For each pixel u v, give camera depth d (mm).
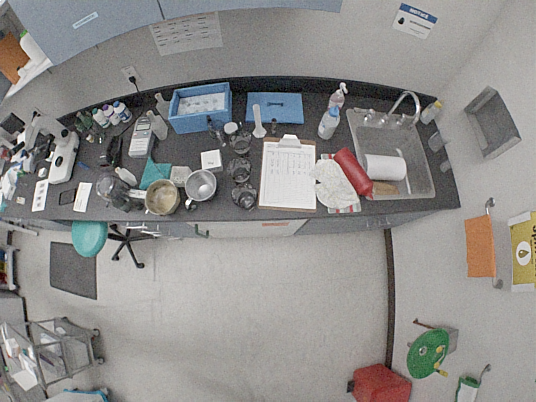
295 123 938
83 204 828
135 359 1359
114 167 857
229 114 866
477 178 700
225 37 691
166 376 1328
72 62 593
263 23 636
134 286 1568
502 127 490
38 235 1667
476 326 570
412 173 994
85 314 1452
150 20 331
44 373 1086
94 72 704
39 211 825
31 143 597
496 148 497
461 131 775
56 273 1544
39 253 1604
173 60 769
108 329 1429
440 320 867
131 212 825
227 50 758
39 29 201
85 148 931
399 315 1331
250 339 1461
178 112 881
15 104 621
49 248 1630
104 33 321
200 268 1626
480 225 627
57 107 825
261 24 640
